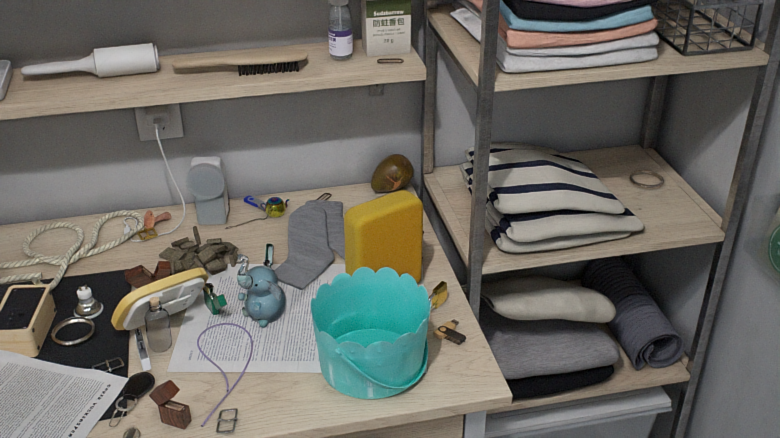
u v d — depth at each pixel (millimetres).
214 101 1754
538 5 1426
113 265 1673
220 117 1775
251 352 1460
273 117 1801
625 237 1712
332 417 1343
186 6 1641
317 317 1414
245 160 1839
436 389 1393
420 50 1793
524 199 1616
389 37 1661
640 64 1489
